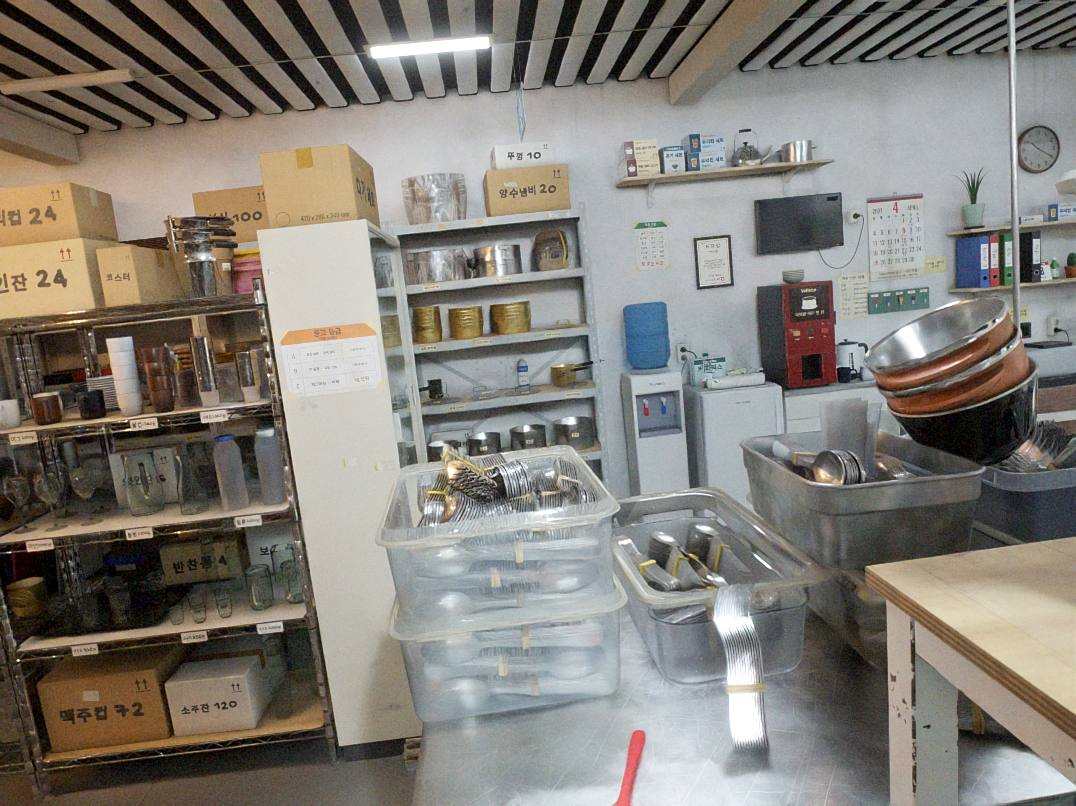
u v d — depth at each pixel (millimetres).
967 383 715
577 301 4667
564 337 4694
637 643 816
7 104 3626
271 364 2294
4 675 2375
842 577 777
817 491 681
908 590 419
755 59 4297
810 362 4448
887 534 679
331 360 2299
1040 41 4552
